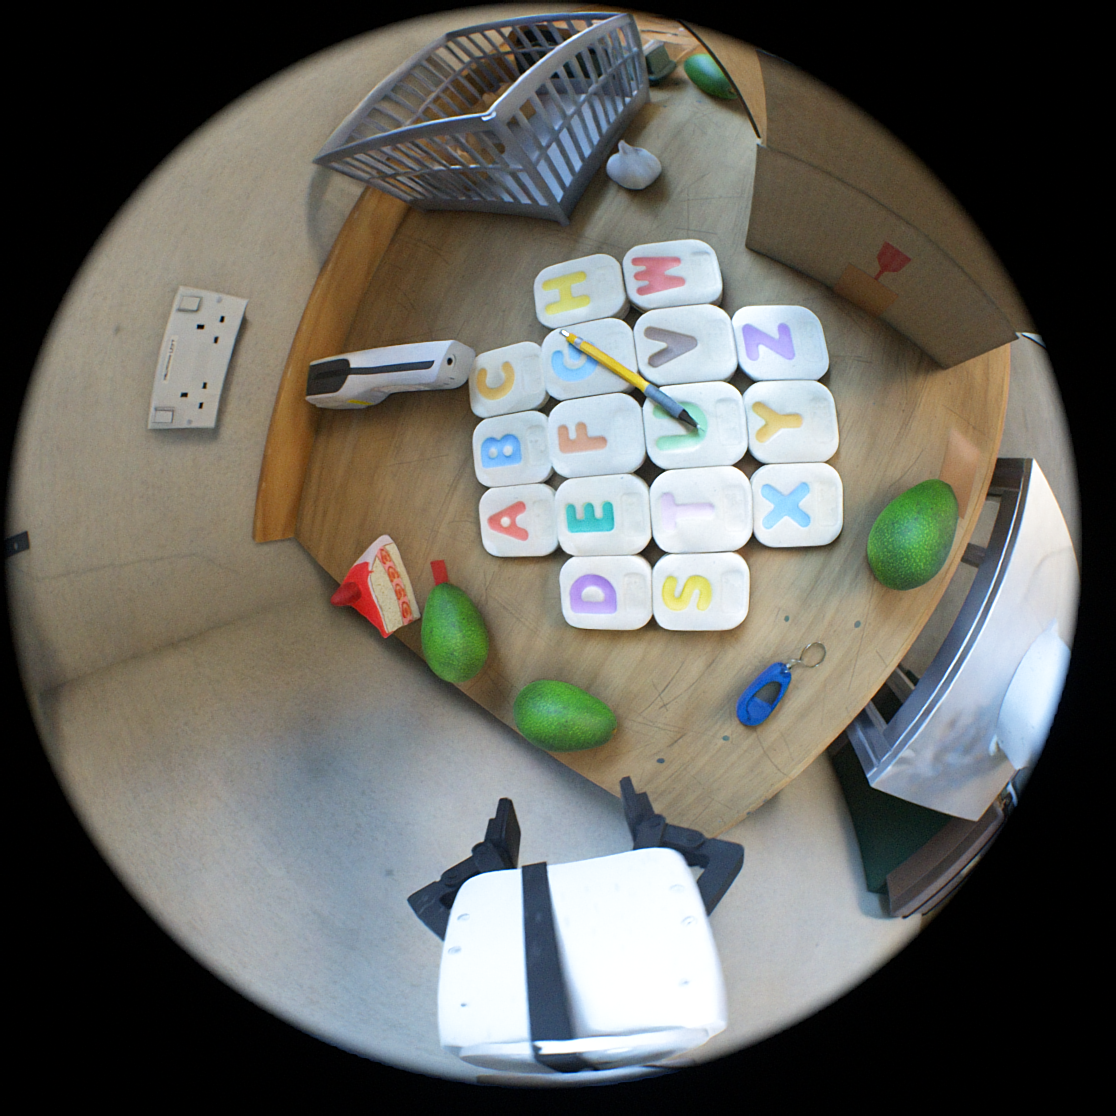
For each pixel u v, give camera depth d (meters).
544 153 0.180
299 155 0.173
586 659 0.342
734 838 0.509
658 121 0.204
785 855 0.482
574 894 0.099
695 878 0.410
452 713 0.558
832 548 0.244
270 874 0.207
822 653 0.257
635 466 0.277
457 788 0.437
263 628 0.491
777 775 0.285
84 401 0.130
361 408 0.398
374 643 0.607
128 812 0.127
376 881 0.269
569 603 0.319
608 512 0.294
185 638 0.375
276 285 0.277
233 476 0.365
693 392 0.250
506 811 0.175
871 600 0.234
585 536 0.303
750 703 0.269
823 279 0.195
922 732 0.201
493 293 0.313
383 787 0.386
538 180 0.198
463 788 0.442
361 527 0.428
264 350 0.316
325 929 0.185
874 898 0.328
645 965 0.058
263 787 0.292
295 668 0.468
